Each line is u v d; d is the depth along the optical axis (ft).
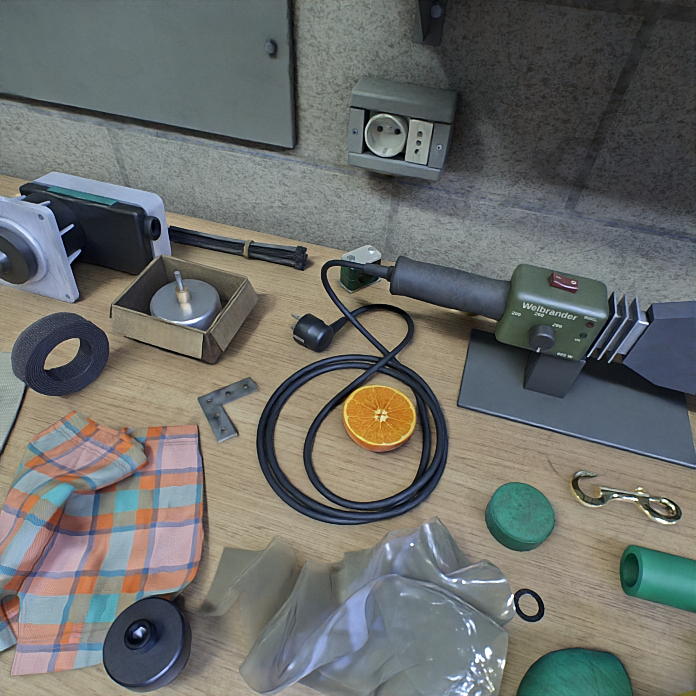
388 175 1.995
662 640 1.298
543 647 1.275
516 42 1.551
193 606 1.303
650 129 1.613
